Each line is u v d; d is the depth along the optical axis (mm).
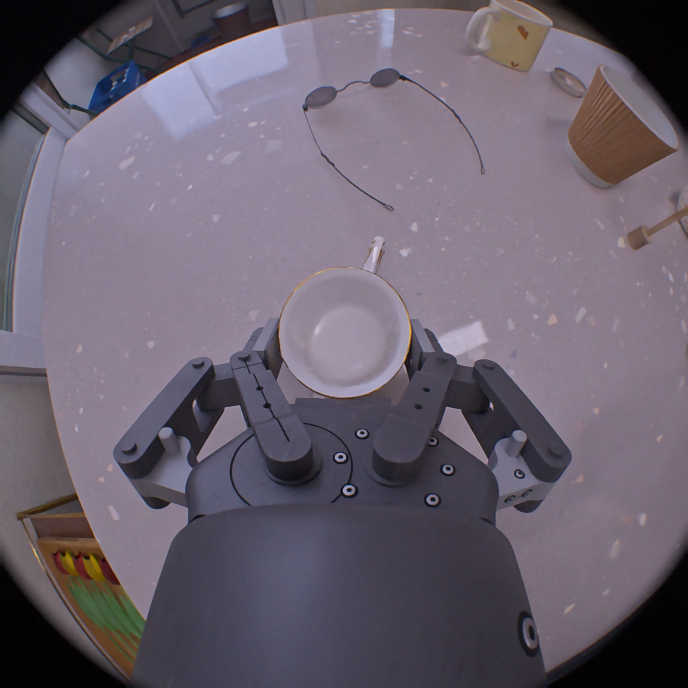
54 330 225
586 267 198
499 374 105
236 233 218
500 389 97
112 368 214
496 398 94
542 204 206
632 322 189
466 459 72
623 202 201
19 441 423
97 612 262
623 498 171
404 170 215
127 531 197
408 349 139
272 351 134
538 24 141
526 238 204
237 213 220
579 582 163
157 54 1173
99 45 817
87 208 239
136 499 200
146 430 77
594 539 169
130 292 220
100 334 218
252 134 230
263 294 211
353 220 213
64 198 247
